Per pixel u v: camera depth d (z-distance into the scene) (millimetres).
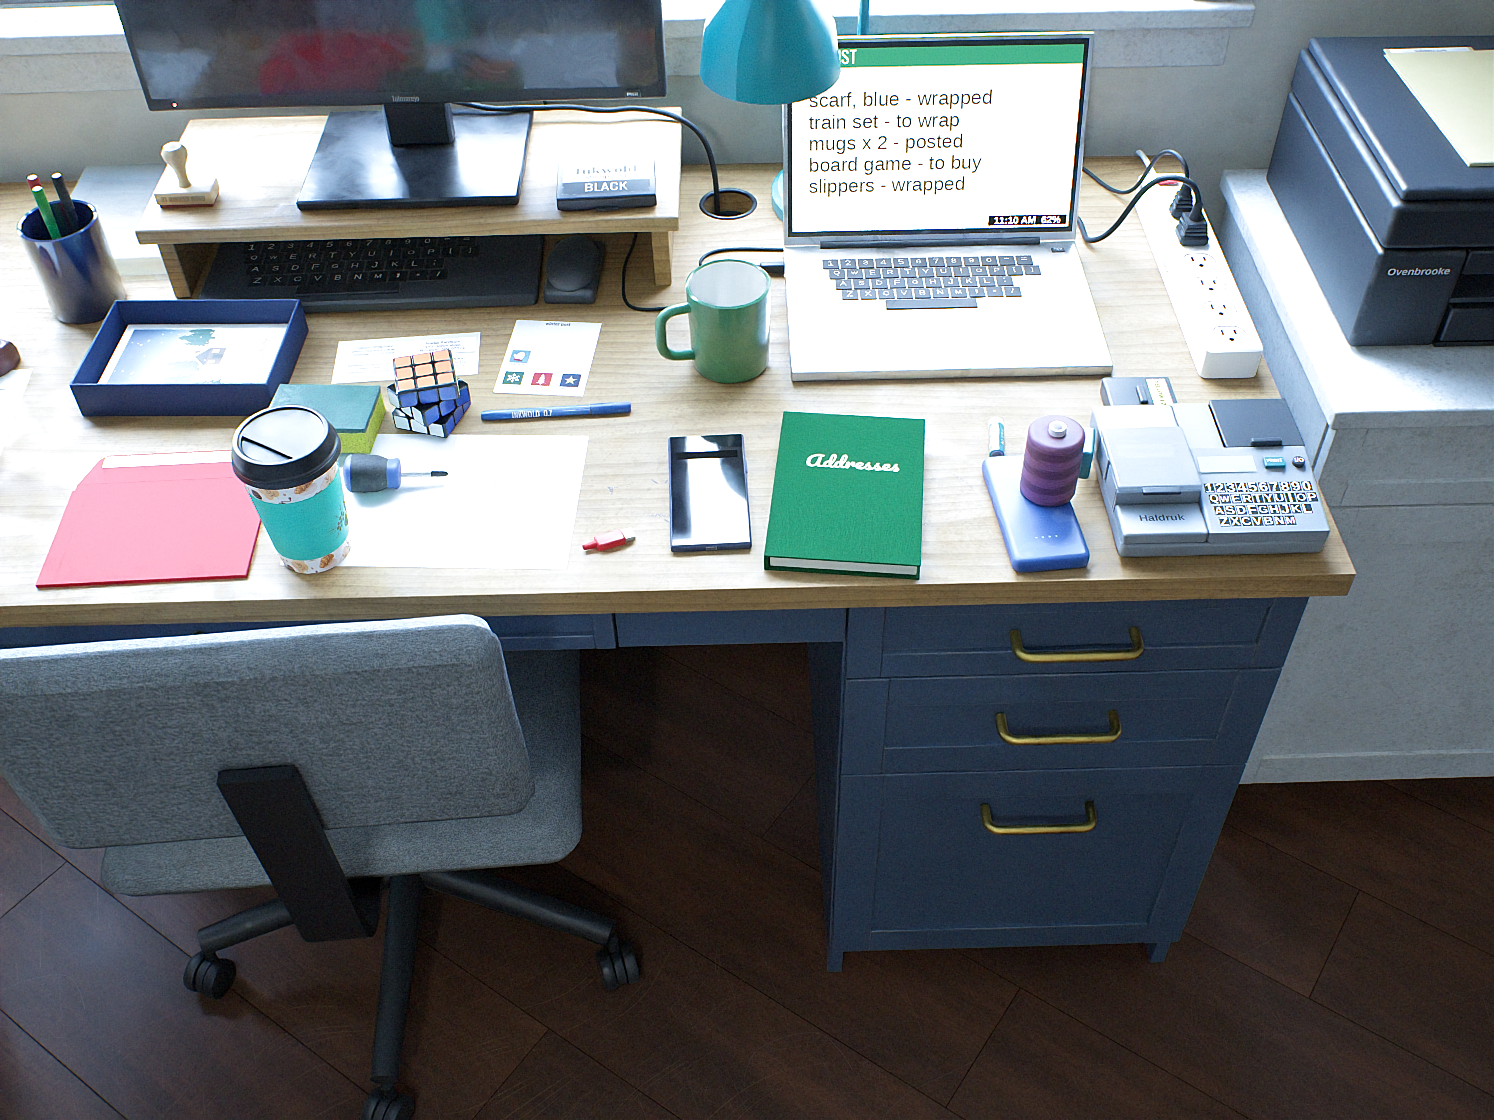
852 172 1562
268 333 1507
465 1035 1767
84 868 1937
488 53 1480
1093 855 1621
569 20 1457
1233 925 1859
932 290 1543
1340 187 1523
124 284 1595
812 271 1572
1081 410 1426
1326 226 1562
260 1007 1795
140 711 1115
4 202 1717
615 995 1802
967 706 1428
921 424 1386
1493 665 1769
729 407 1435
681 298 1563
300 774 1205
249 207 1525
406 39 1467
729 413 1429
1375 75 1544
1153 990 1798
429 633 1099
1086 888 1670
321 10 1443
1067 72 1513
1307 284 1603
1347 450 1506
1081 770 1498
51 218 1473
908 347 1476
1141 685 1402
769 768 2041
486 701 1150
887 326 1502
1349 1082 1711
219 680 1093
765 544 1277
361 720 1152
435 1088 1721
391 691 1124
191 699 1108
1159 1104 1697
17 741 1131
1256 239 1667
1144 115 1759
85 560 1292
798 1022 1775
